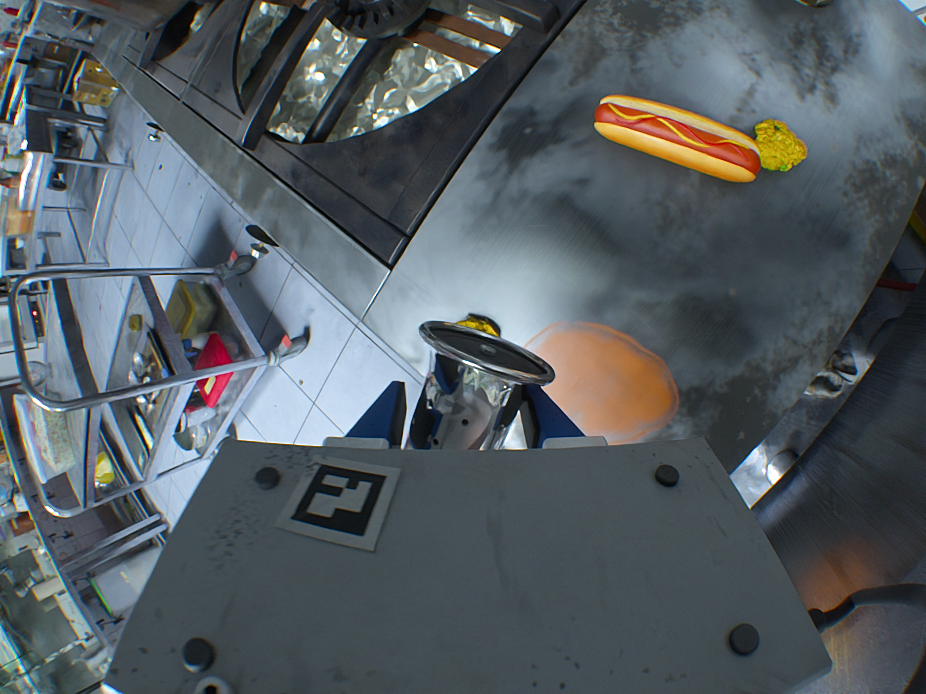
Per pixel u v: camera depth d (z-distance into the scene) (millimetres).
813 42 197
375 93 522
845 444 216
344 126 549
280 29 578
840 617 54
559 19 282
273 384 1285
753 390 280
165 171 1426
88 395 551
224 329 1093
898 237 203
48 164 1042
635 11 258
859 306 231
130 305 879
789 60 214
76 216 2048
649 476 81
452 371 116
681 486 77
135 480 2039
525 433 136
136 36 565
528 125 315
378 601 55
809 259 246
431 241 363
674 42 253
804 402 578
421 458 86
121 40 606
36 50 1649
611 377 324
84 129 1961
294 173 407
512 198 331
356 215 384
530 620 53
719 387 291
